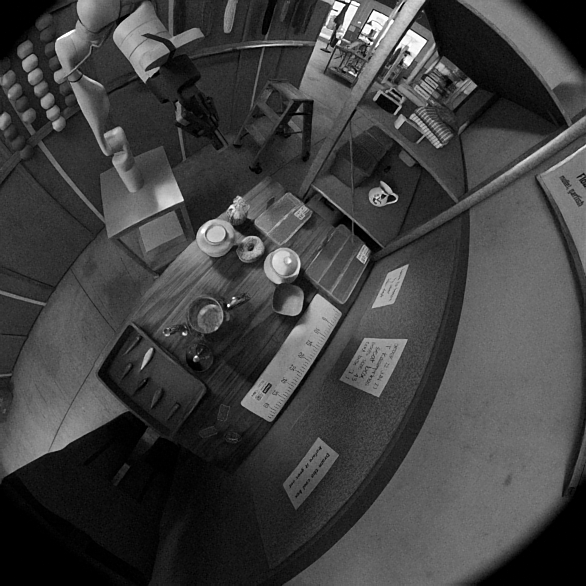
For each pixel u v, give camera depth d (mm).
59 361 873
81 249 1129
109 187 697
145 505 252
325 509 181
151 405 451
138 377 471
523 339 138
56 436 630
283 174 1893
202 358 522
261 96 1346
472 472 93
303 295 647
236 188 1706
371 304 601
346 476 217
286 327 650
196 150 1674
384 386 319
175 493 589
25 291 680
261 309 644
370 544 93
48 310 932
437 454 147
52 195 646
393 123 423
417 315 375
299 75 1821
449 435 154
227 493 379
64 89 292
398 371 317
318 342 653
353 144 710
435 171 408
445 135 417
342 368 489
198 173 1645
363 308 647
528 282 165
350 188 770
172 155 1454
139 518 193
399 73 4547
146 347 506
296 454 350
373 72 293
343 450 271
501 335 175
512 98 273
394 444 212
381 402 295
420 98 608
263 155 1647
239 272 657
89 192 927
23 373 656
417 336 335
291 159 1986
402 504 122
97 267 1185
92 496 149
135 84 659
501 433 97
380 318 502
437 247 454
